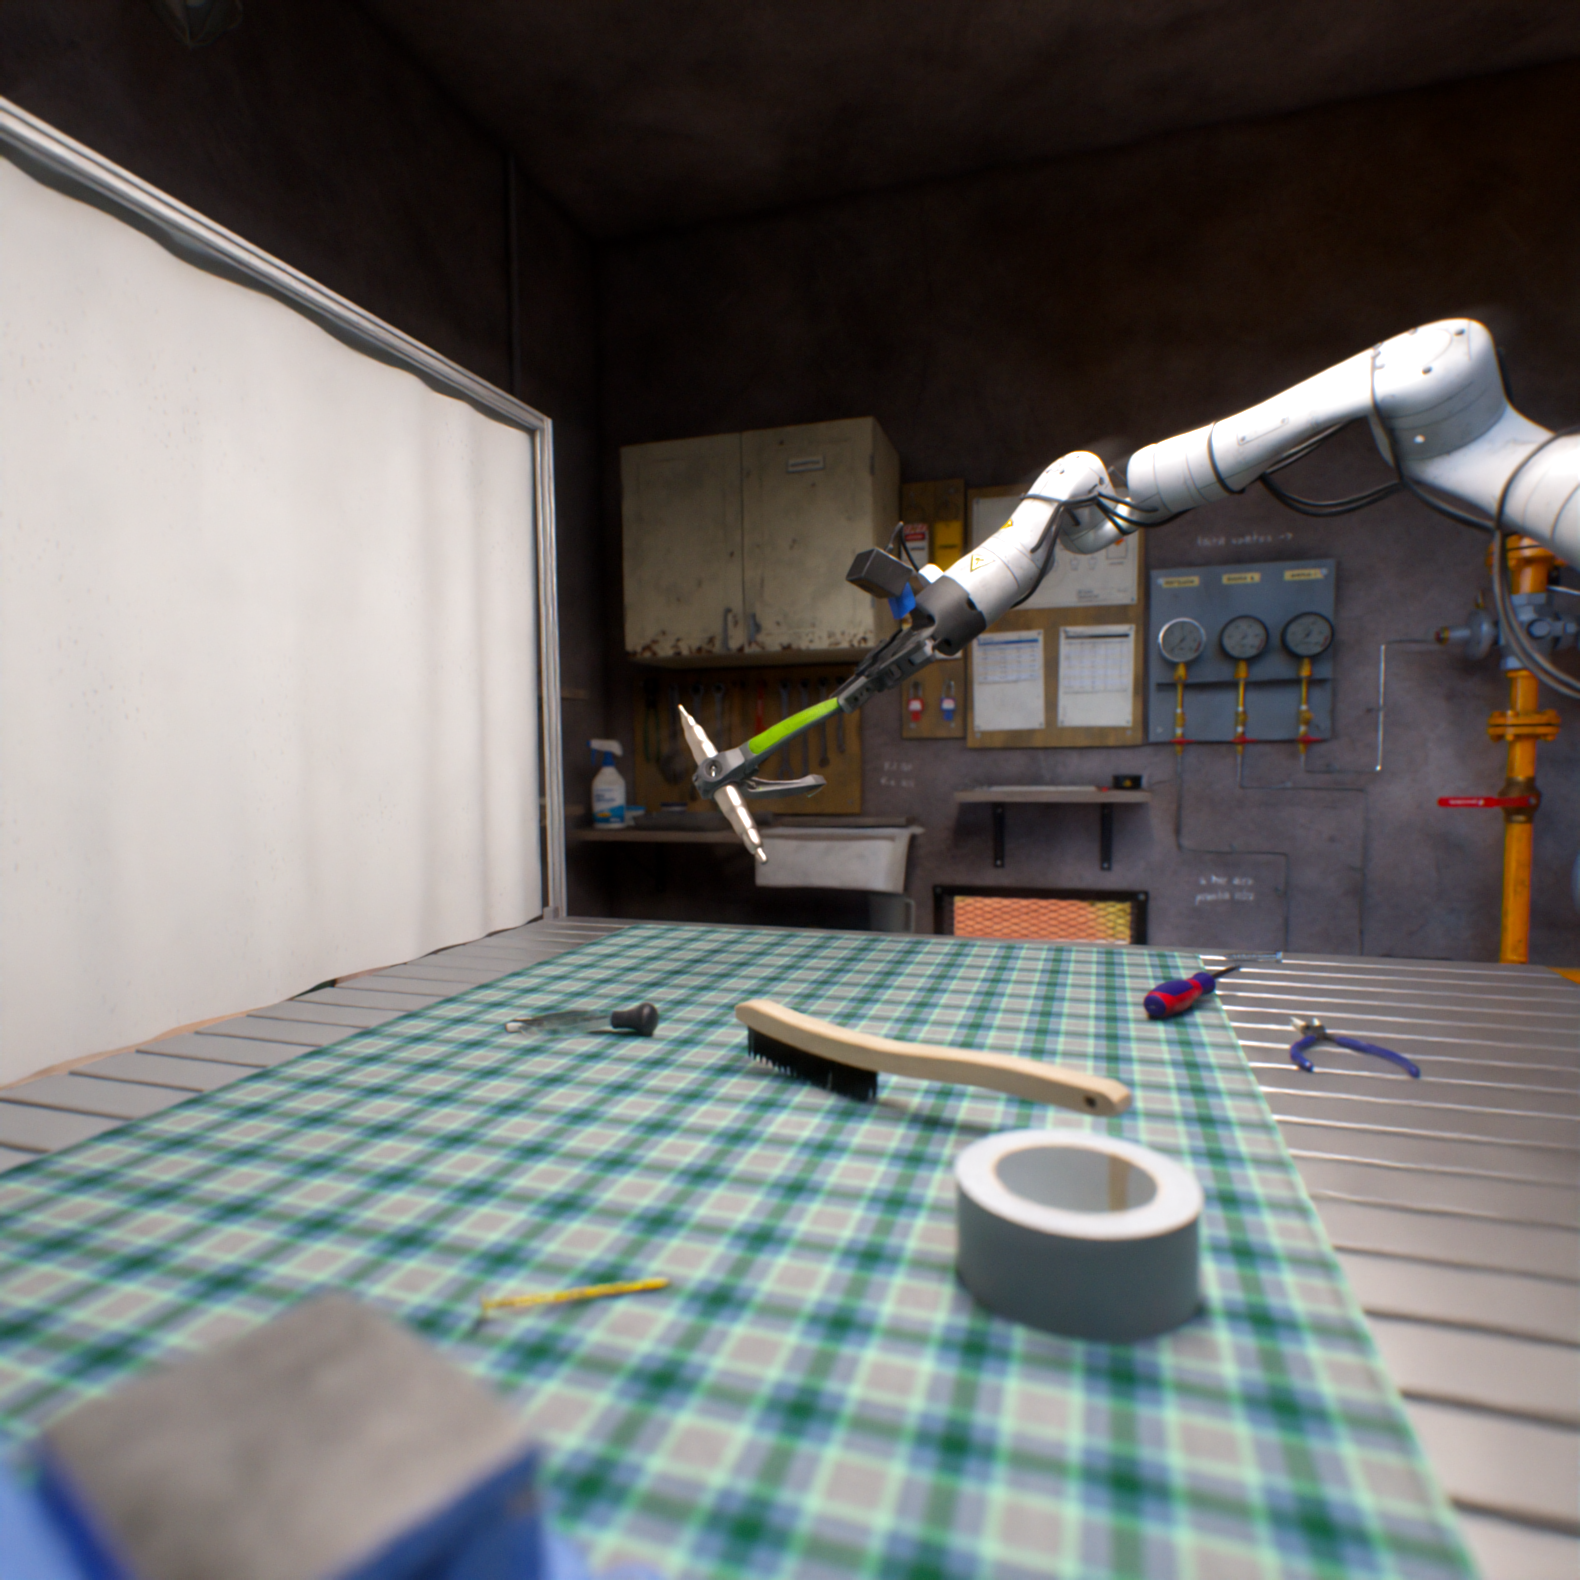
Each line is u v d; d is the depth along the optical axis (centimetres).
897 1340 41.6
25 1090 74.9
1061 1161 50.3
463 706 130.0
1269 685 238.0
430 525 124.3
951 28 201.9
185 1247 50.3
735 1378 39.2
